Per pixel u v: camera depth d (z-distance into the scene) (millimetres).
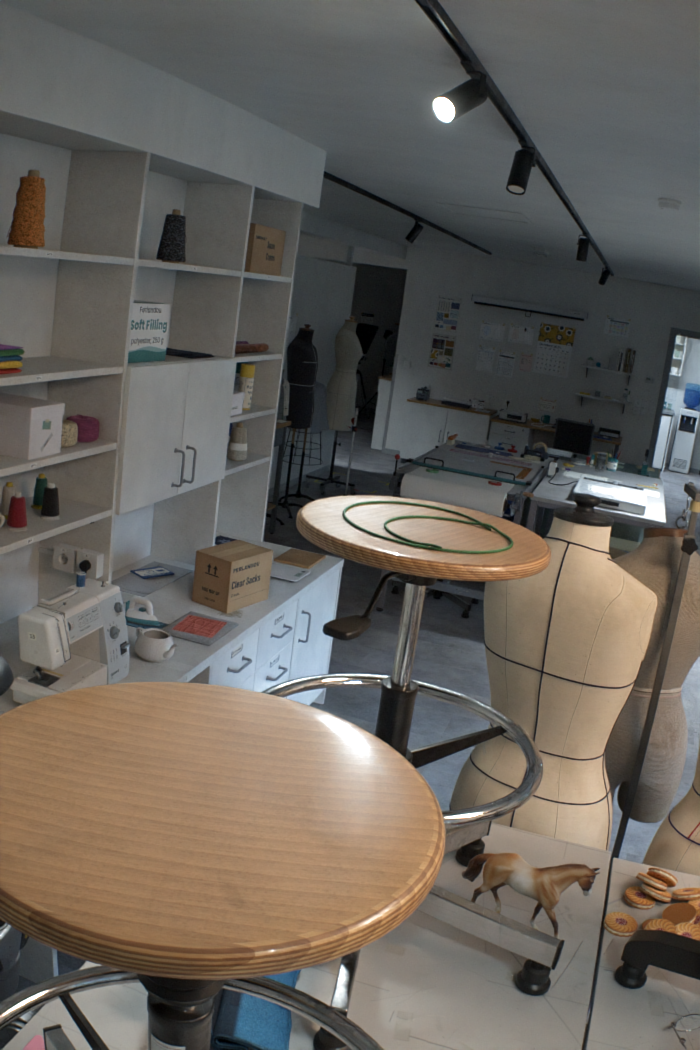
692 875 1660
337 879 534
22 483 2995
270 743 690
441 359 11296
